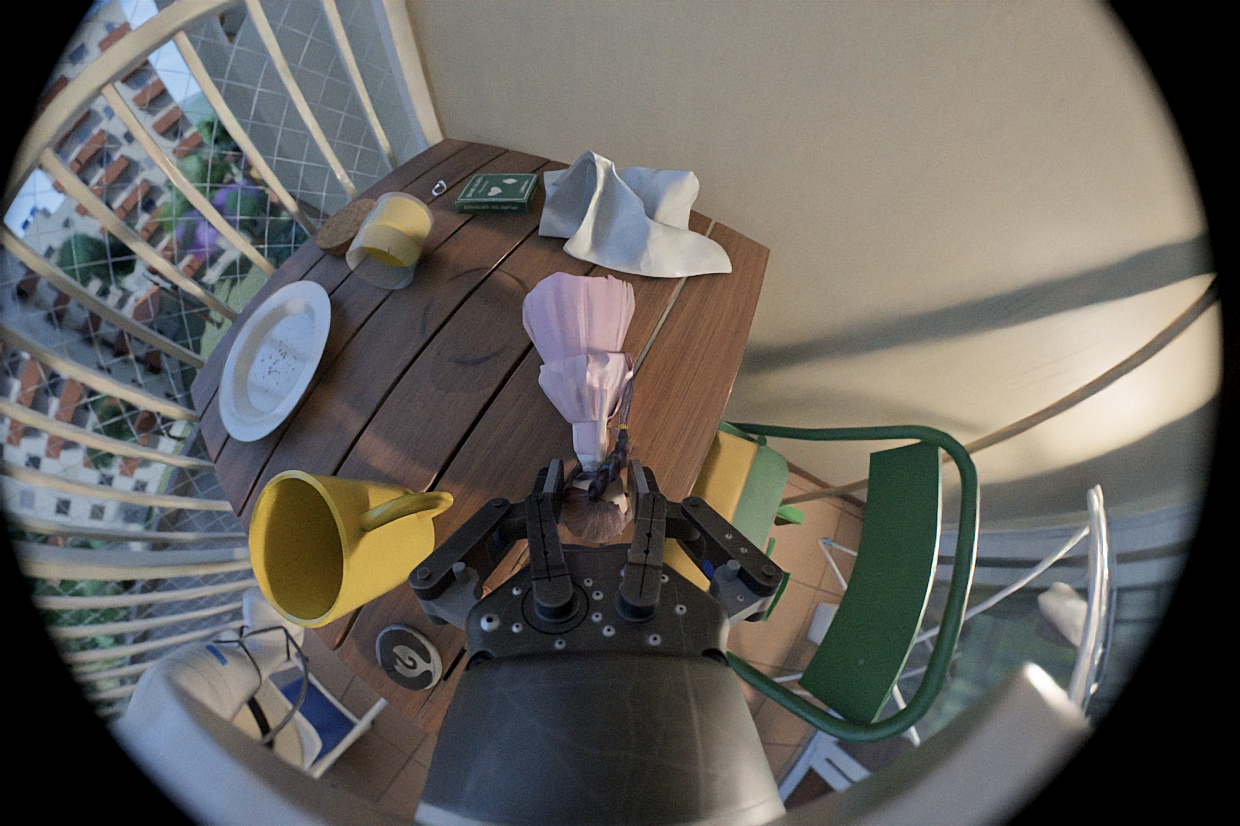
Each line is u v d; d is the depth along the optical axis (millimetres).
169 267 127
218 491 599
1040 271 104
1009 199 100
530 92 303
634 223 234
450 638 132
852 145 183
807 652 596
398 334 227
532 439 201
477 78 304
